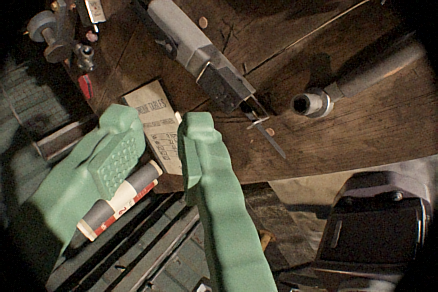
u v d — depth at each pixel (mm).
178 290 1747
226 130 326
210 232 65
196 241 2097
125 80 420
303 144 258
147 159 576
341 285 310
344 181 457
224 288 52
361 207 402
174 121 380
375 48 160
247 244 62
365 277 281
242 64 247
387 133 190
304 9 177
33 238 53
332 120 219
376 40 156
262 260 59
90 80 522
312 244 651
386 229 315
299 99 194
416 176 348
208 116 99
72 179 71
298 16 183
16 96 1495
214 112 319
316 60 196
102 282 1575
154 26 230
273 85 238
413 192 329
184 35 228
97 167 75
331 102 192
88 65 434
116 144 86
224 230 65
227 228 65
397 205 345
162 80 350
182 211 1345
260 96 256
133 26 318
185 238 1998
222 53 254
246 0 202
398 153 193
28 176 1457
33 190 1450
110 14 333
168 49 249
